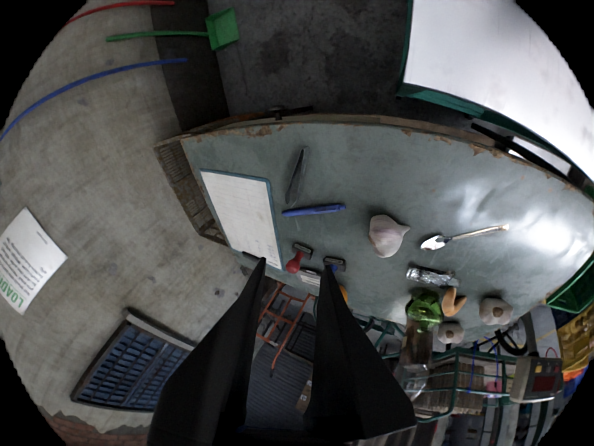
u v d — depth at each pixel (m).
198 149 0.339
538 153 0.334
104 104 0.400
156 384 0.877
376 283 0.367
